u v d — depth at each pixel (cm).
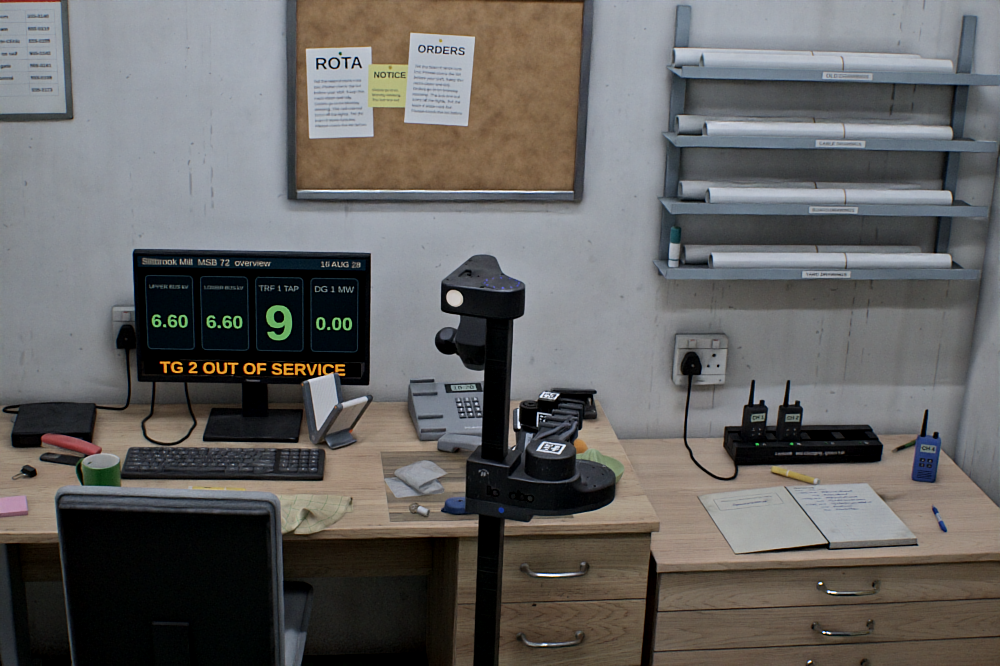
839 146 353.2
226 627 295.2
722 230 375.0
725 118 359.6
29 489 323.2
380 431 360.6
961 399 398.6
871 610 337.0
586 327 379.5
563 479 251.1
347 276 348.6
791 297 383.1
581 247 372.3
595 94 359.9
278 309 350.5
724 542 335.7
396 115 354.6
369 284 349.6
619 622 329.0
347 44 347.7
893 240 381.1
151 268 345.8
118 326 361.2
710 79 361.9
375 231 365.0
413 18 347.5
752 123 354.1
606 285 376.4
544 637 328.1
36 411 354.1
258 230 361.6
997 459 378.4
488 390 249.8
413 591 398.8
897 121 364.9
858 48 363.4
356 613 399.1
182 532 286.1
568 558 322.3
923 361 393.5
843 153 371.9
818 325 386.6
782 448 375.0
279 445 350.6
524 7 349.5
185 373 354.6
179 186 355.9
